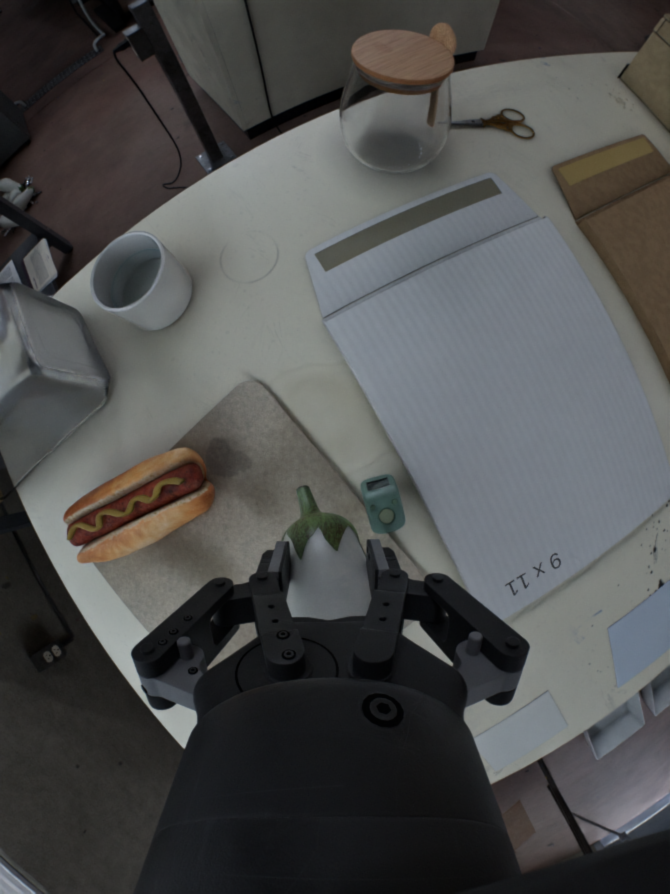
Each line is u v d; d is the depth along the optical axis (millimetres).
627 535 273
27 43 1183
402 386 276
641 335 260
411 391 276
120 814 677
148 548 310
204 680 94
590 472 265
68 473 318
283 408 295
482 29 789
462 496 277
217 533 303
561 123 248
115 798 707
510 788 1191
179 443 301
